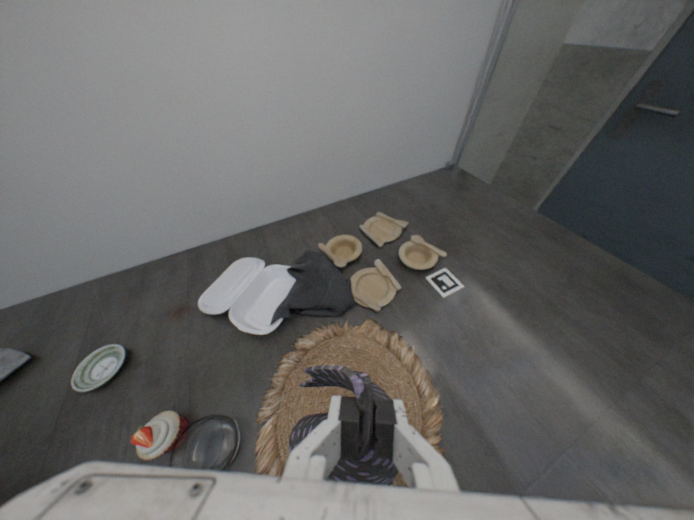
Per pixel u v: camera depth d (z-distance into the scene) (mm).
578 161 1113
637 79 864
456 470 366
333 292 550
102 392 459
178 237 685
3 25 338
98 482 62
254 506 57
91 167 489
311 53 526
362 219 796
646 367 456
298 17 475
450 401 429
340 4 491
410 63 643
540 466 366
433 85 722
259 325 543
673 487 346
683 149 838
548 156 1211
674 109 823
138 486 61
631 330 506
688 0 725
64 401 450
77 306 597
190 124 515
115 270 667
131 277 656
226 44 455
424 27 596
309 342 510
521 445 384
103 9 366
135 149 502
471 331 517
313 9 477
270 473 369
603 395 427
